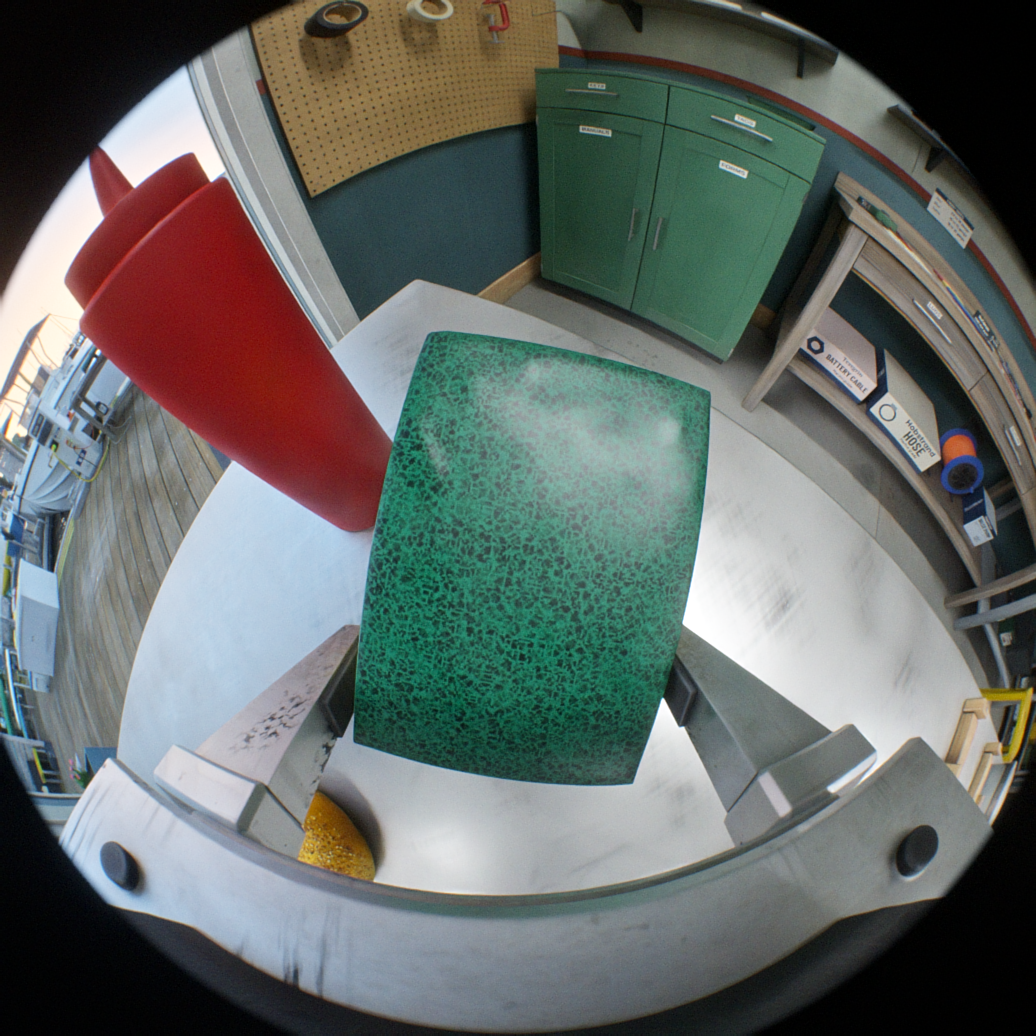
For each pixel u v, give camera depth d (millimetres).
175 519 1033
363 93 249
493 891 103
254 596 159
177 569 167
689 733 63
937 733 86
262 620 155
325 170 377
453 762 65
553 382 71
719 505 164
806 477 166
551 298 1254
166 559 972
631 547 69
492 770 65
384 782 127
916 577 775
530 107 540
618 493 70
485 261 1023
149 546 1001
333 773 127
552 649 68
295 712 54
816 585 145
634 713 67
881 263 310
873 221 249
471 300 224
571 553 69
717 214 584
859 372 674
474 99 424
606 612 68
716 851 102
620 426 71
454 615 67
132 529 1044
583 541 69
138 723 123
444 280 943
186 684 140
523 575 68
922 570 779
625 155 561
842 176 328
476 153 622
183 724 129
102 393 1279
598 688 67
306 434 98
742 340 1160
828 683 126
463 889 104
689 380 1086
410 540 68
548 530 69
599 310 1219
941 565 764
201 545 172
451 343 70
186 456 1143
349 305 656
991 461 442
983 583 509
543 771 66
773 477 167
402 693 66
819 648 134
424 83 303
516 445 70
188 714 133
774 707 51
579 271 1071
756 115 233
